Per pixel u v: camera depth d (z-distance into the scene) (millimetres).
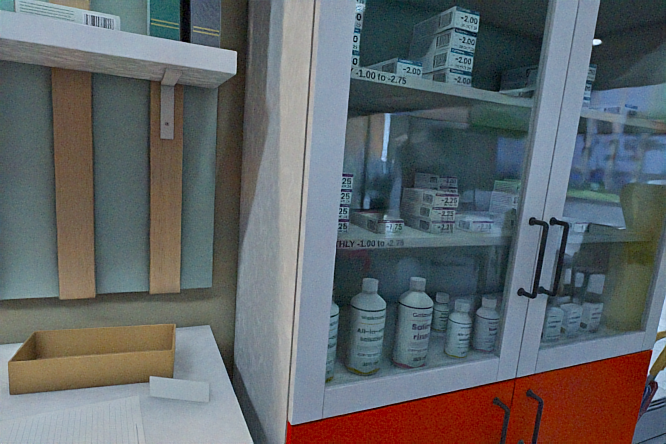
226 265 981
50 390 682
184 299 956
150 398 686
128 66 670
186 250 916
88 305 876
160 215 858
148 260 887
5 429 589
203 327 970
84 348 797
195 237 918
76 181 785
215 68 648
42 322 847
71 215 792
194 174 893
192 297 963
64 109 756
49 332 772
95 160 812
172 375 743
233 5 882
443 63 749
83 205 797
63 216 787
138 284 888
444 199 784
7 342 828
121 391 699
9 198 767
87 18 614
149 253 885
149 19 614
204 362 814
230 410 671
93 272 826
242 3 888
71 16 605
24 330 836
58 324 859
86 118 773
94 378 701
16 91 742
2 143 748
